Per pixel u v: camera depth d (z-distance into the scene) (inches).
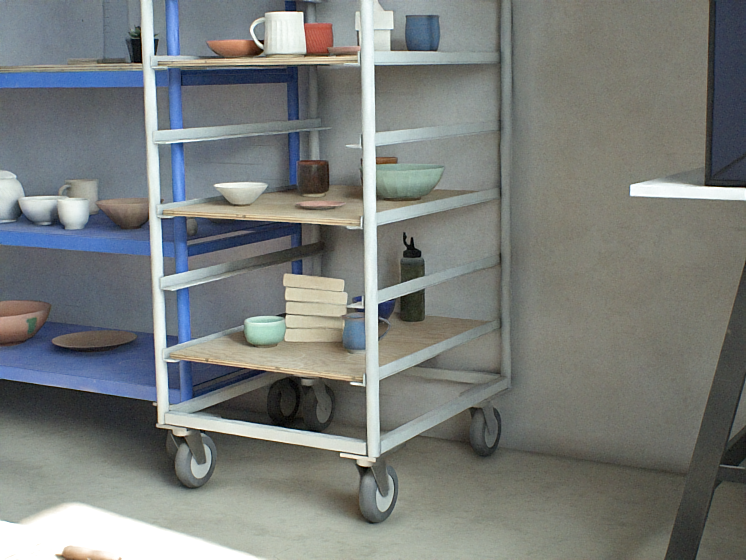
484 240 123.72
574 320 120.26
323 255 133.22
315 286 114.53
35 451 126.95
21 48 150.06
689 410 115.95
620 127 115.33
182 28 138.02
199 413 115.50
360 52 97.20
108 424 136.25
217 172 138.48
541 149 119.43
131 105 143.07
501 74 118.59
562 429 122.50
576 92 116.92
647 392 117.69
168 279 110.85
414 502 110.44
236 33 134.62
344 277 132.32
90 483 116.84
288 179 134.02
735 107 75.42
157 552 99.88
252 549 100.21
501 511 107.89
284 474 118.59
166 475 118.82
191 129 112.17
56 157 149.80
